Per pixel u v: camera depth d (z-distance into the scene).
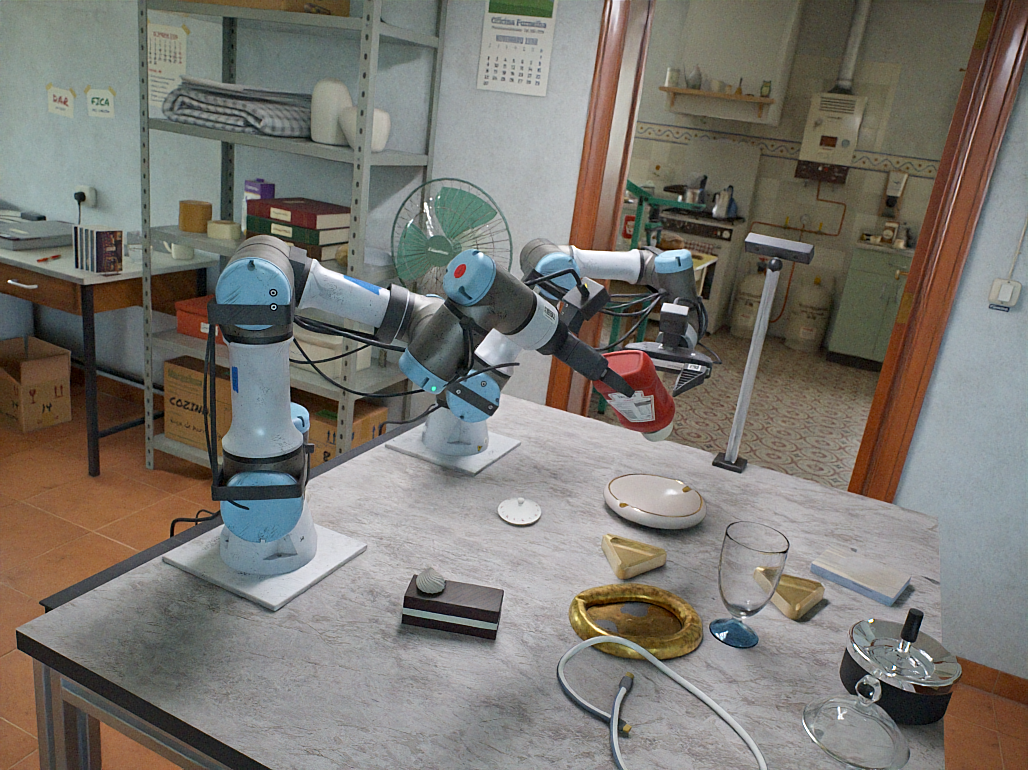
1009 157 2.084
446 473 1.458
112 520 2.699
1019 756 2.167
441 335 0.913
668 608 1.121
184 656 0.917
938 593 1.274
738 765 0.867
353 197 2.417
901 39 5.782
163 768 1.774
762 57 5.725
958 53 5.663
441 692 0.915
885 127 5.950
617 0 2.373
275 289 0.850
